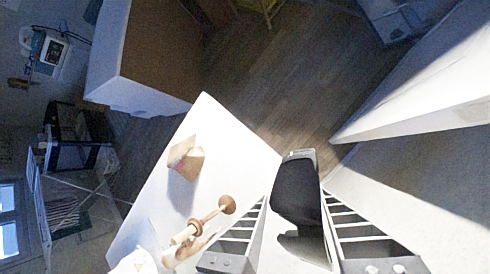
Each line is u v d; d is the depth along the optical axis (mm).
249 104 1208
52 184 1260
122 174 1997
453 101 130
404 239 218
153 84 825
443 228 172
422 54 406
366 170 546
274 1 1019
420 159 319
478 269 105
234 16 1331
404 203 275
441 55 251
